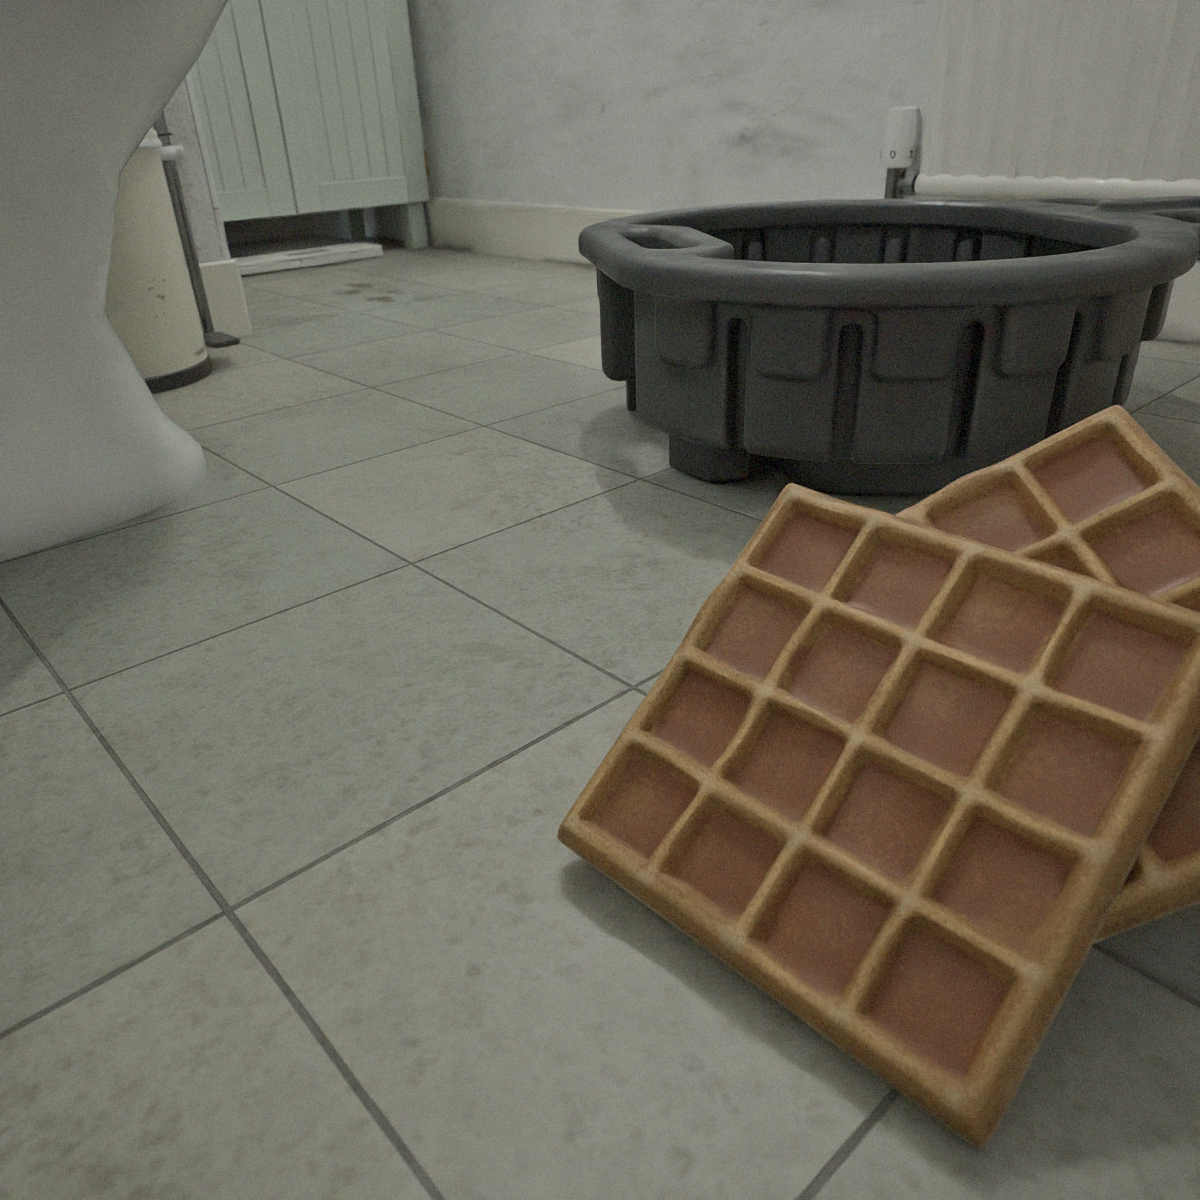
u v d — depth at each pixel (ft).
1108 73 3.082
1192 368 2.980
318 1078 0.882
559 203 5.476
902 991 0.861
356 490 2.277
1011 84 3.311
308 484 2.327
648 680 1.473
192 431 2.768
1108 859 0.827
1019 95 3.291
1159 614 0.910
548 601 1.724
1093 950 0.980
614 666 1.514
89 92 1.810
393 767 1.300
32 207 1.863
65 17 1.680
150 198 3.008
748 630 1.127
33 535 2.010
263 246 6.119
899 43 3.701
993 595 1.015
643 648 1.561
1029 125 3.311
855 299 1.743
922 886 0.880
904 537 1.083
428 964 0.996
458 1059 0.894
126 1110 0.860
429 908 1.066
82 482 2.082
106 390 2.145
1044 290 1.732
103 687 1.515
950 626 1.018
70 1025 0.944
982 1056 0.794
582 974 0.977
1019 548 1.083
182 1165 0.813
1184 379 2.872
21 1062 0.909
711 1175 0.788
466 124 5.848
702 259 1.930
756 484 2.214
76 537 2.076
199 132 3.630
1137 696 0.901
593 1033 0.914
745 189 4.480
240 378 3.324
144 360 3.115
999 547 1.095
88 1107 0.864
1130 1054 0.873
